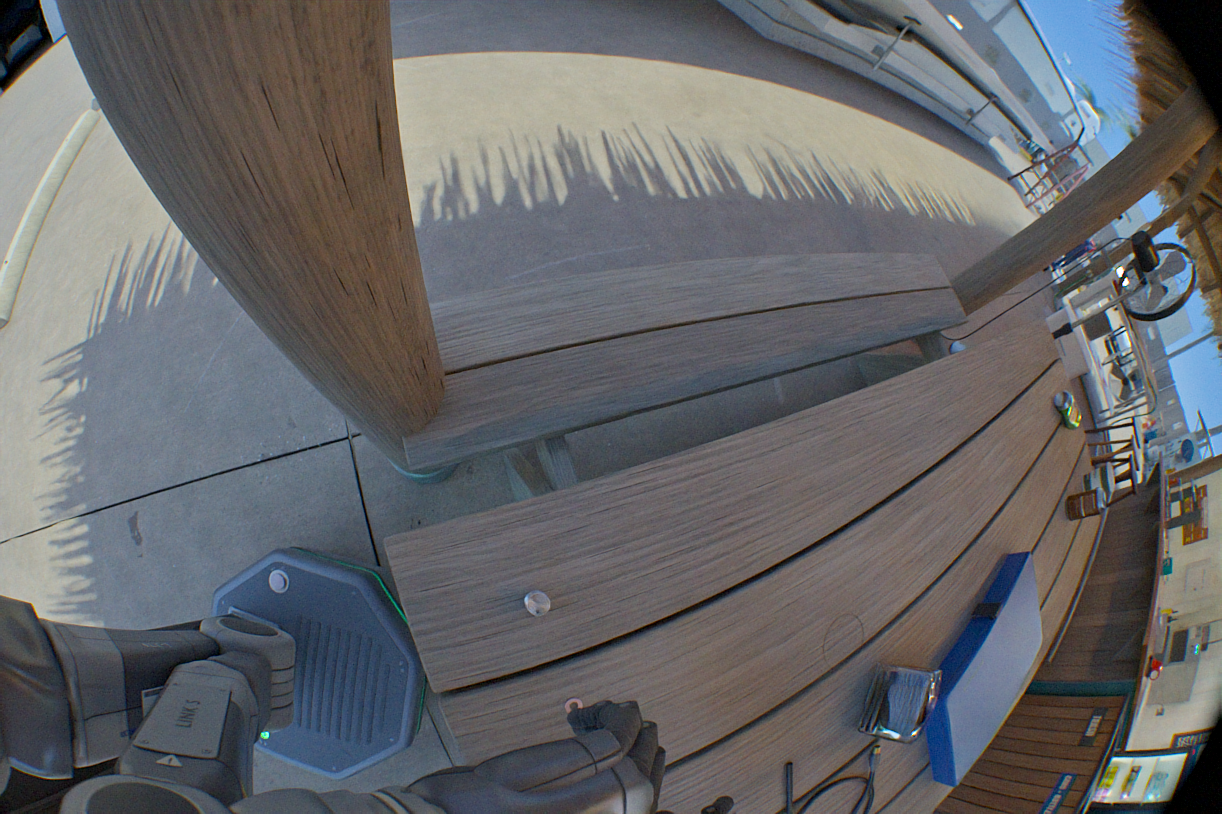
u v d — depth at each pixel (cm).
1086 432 212.5
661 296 81.2
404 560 32.2
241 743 12.3
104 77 5.6
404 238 31.1
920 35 195.8
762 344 83.2
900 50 217.1
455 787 11.5
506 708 30.2
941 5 128.1
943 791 32.8
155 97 8.2
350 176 20.2
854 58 275.8
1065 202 68.8
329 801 8.6
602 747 14.5
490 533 34.3
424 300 43.9
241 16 7.6
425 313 44.4
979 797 79.1
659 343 77.9
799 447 42.7
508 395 69.4
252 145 13.7
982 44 152.0
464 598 32.3
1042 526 52.2
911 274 107.5
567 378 72.3
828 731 33.9
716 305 83.5
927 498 45.3
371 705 66.1
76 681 7.7
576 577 34.6
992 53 157.5
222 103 10.7
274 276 22.7
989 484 49.7
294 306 26.4
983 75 192.4
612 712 19.1
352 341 34.2
